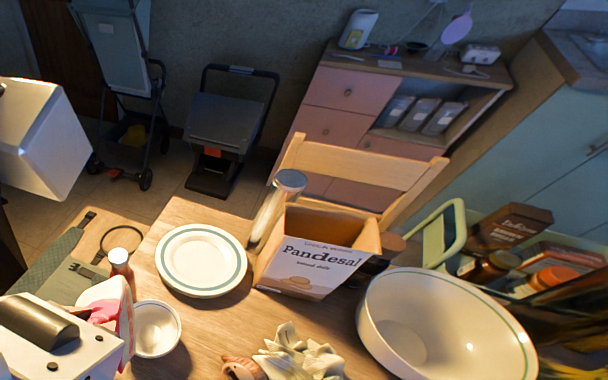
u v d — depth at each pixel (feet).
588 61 3.138
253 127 4.767
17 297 0.587
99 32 4.595
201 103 5.008
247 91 6.115
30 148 0.231
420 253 5.214
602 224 3.817
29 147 0.230
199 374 1.770
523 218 2.165
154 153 7.466
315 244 1.564
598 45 3.449
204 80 5.271
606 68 3.003
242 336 1.905
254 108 4.716
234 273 2.088
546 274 2.063
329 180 5.601
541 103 3.287
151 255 2.347
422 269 1.737
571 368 1.604
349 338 1.867
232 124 4.884
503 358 1.514
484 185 4.095
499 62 3.977
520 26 3.886
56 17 6.883
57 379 0.438
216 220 2.556
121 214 6.144
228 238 2.287
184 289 2.016
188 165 7.094
